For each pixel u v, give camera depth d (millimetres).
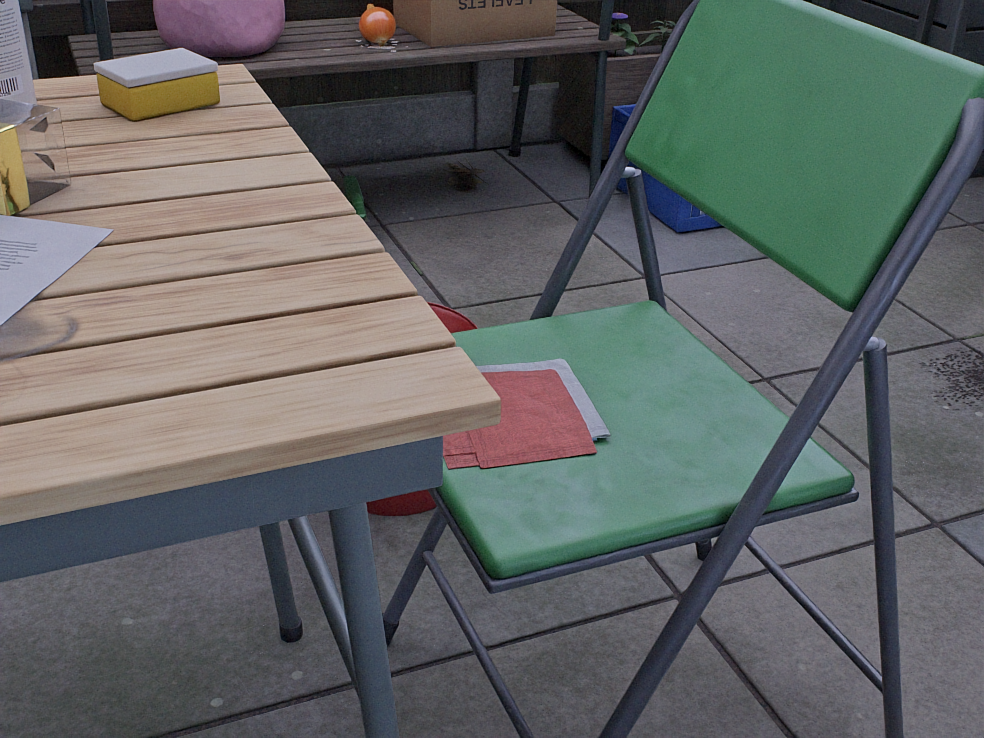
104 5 2026
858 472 1798
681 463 1020
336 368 631
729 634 1472
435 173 2900
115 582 1526
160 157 913
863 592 1550
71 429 571
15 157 791
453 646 1439
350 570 728
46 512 535
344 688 1380
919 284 2406
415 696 1365
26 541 552
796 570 1586
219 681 1377
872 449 974
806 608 1316
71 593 1505
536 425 1044
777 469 929
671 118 1140
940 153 857
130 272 729
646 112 1178
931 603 1535
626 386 1134
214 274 736
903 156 882
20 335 652
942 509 1720
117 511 563
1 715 1322
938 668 1430
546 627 1474
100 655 1409
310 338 660
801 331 2207
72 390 603
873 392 932
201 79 1013
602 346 1204
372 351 649
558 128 3067
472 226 2609
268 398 602
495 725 1329
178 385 611
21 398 595
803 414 914
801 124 984
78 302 691
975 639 1477
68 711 1330
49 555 560
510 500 964
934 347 2166
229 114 1013
